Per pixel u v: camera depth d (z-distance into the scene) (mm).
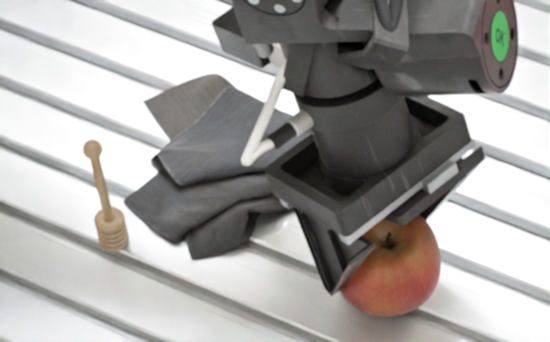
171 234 1065
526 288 1047
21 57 1163
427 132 945
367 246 914
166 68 1152
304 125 890
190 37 1172
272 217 1078
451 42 814
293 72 871
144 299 1045
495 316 1029
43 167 1107
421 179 919
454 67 827
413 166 912
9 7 1190
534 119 1116
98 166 996
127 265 1074
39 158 1121
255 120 1100
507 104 1137
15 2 1193
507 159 1107
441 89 843
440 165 925
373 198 901
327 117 883
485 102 1126
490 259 1054
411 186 916
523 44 1154
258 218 1078
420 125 953
